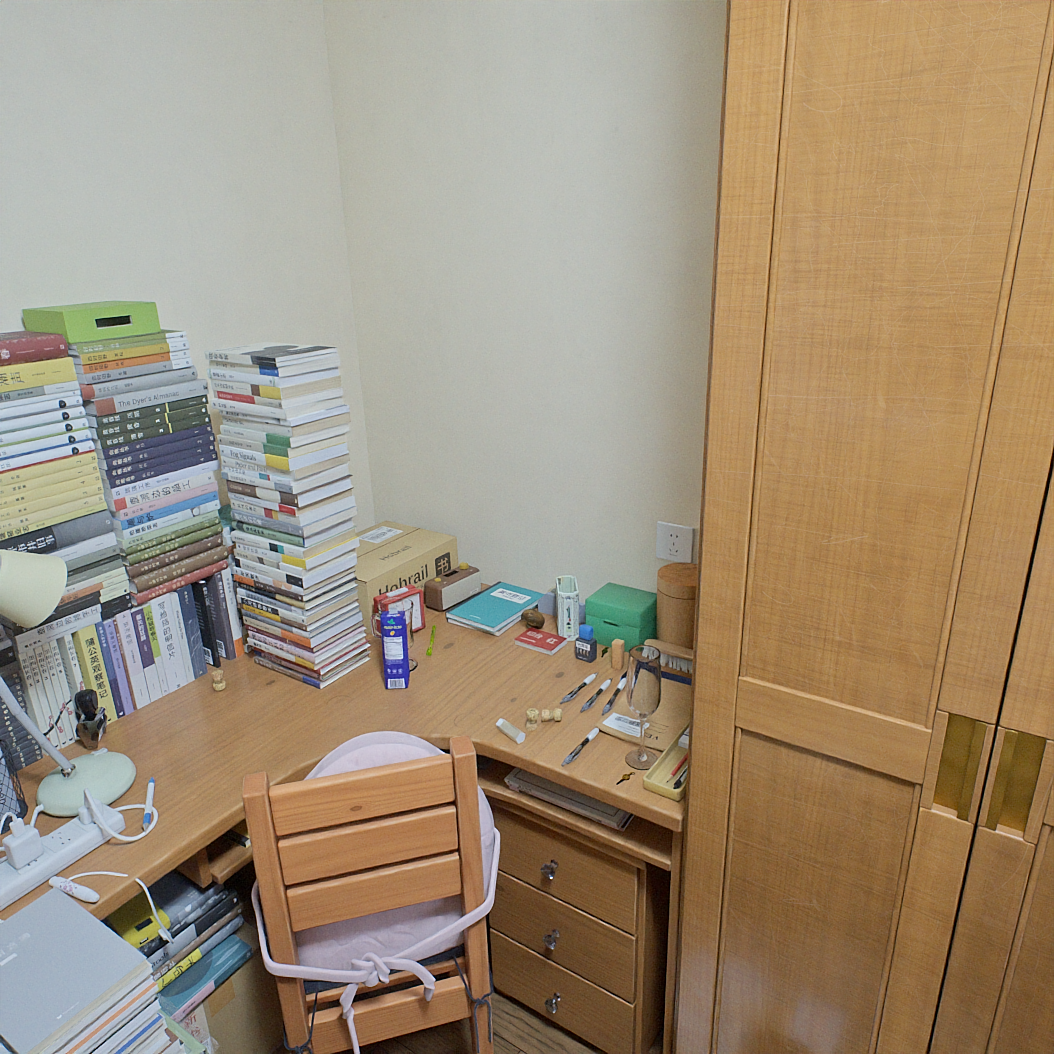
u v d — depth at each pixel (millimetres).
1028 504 834
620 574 1886
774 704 1076
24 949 951
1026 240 766
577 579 1962
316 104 1891
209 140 1684
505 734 1489
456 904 1372
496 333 1871
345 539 1640
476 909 1307
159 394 1515
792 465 969
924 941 1060
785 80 842
